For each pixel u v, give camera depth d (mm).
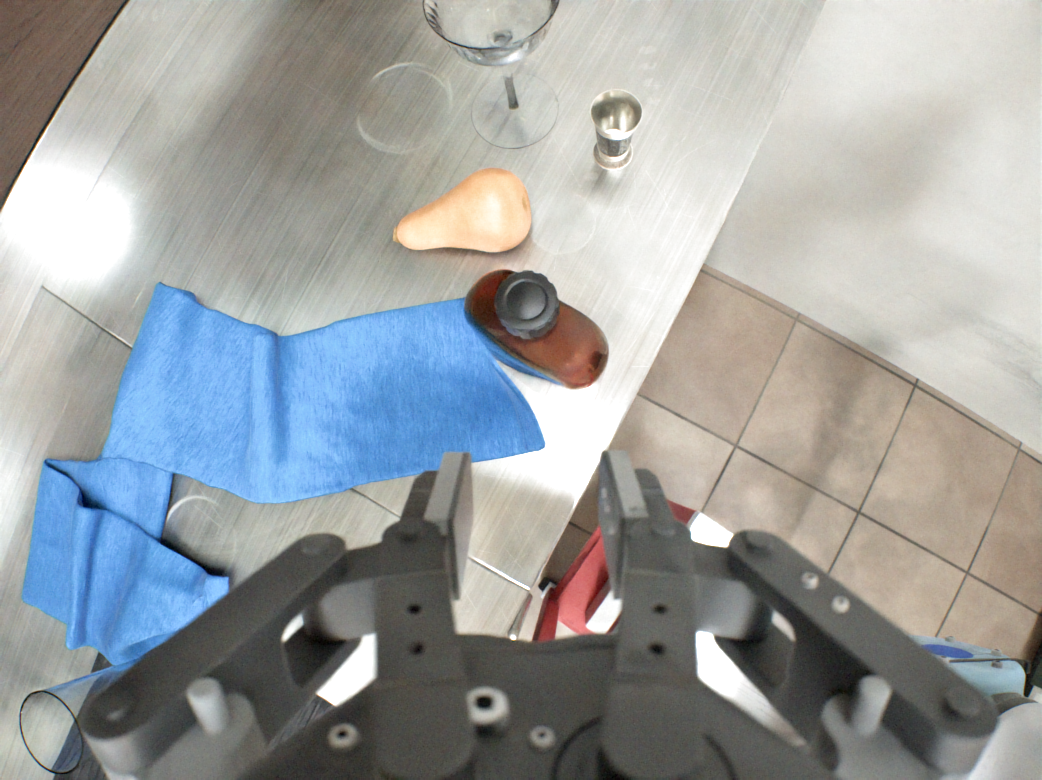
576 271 510
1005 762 200
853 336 1307
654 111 517
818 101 704
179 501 534
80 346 566
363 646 499
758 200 1013
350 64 560
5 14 404
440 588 96
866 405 1314
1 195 488
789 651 110
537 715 78
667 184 508
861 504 1294
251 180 559
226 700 88
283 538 518
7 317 556
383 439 511
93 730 71
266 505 523
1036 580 1211
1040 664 1093
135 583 499
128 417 514
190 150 573
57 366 568
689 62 518
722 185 503
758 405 1346
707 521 449
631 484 140
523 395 469
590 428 495
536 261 515
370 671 496
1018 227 675
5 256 522
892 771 69
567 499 492
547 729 74
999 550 1234
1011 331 897
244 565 520
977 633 1220
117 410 512
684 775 59
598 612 1035
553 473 495
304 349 529
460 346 511
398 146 543
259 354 488
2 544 557
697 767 61
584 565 1145
